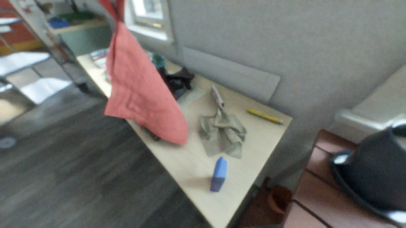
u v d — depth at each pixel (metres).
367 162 0.236
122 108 0.294
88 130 1.401
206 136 0.407
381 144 0.221
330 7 0.288
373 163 0.226
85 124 1.466
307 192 0.283
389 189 0.213
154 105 0.290
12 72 1.232
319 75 0.363
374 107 0.310
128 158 1.148
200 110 0.497
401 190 0.200
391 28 0.249
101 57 0.899
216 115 0.444
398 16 0.238
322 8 0.296
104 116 1.547
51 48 3.588
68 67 2.618
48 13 1.660
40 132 1.409
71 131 1.400
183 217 0.838
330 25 0.301
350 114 0.340
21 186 1.017
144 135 0.423
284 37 0.374
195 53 0.648
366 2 0.253
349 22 0.280
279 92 0.469
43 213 0.885
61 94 1.924
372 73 0.295
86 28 1.278
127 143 1.261
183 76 0.570
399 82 0.266
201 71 0.689
